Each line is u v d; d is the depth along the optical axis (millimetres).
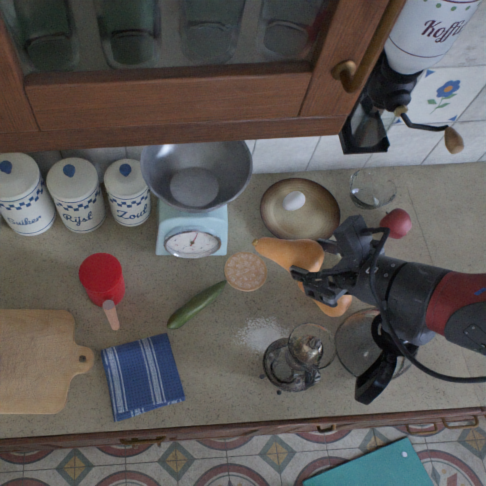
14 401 861
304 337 696
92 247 1017
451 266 994
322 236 1010
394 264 594
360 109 880
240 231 1033
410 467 1652
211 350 919
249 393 883
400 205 1060
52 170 926
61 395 866
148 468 1667
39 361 893
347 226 597
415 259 1002
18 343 908
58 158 993
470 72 841
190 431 855
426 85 864
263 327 939
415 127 756
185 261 1002
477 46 787
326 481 1634
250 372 900
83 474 1660
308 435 1712
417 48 639
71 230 1030
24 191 888
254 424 860
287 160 1052
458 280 529
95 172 924
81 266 867
